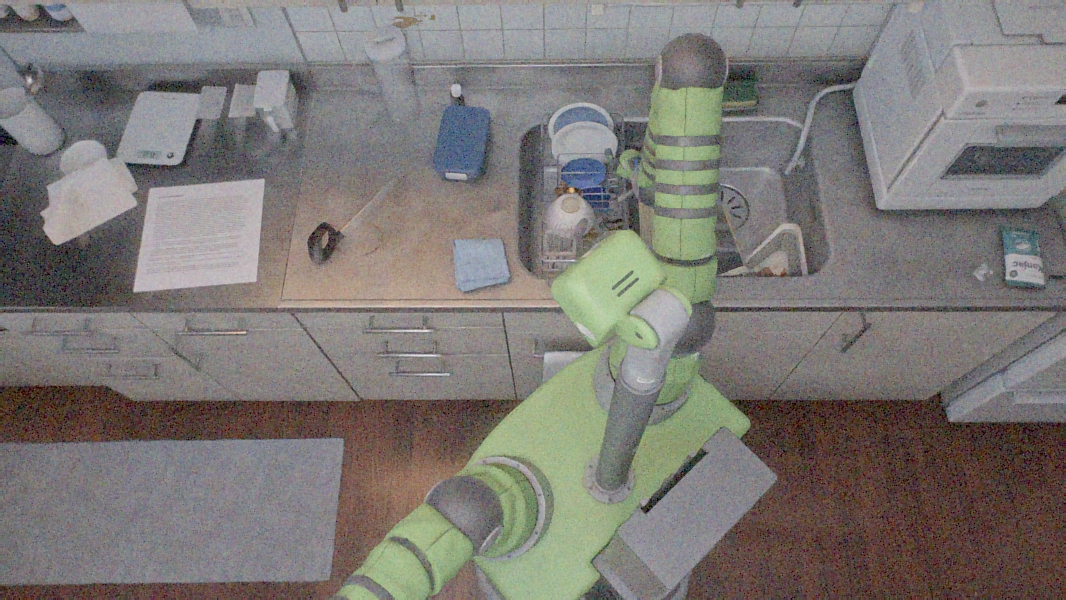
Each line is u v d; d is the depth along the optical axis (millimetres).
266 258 1746
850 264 1707
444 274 1719
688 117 1084
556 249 1950
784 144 1946
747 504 970
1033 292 1668
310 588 2243
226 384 2254
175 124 1893
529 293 1694
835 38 1797
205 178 1844
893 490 2326
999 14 1424
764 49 1832
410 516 1052
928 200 1705
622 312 675
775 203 1994
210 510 2342
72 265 1750
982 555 2241
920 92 1532
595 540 1269
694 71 1063
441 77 1909
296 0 1264
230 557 2281
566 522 1282
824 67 1866
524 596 1234
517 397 2364
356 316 1788
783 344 1932
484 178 1826
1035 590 2198
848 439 2396
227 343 1945
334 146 1876
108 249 1765
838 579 2222
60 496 2369
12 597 2250
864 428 2409
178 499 2358
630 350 734
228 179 1841
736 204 2003
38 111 1803
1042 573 2217
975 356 2001
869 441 2391
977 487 2324
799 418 2428
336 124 1904
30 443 2445
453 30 1785
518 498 1174
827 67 1866
